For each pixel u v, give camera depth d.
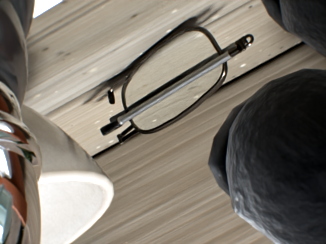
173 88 0.356
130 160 0.462
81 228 0.309
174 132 0.459
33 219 0.119
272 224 0.073
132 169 0.461
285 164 0.070
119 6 0.319
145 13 0.334
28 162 0.121
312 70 0.075
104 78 0.376
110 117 0.387
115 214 0.460
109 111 0.417
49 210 0.315
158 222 0.454
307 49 0.449
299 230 0.071
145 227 0.455
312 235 0.071
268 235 0.075
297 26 0.084
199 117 0.457
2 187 0.110
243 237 0.442
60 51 0.331
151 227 0.454
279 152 0.070
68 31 0.319
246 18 0.386
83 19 0.315
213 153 0.080
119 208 0.460
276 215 0.072
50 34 0.314
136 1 0.321
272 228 0.073
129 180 0.461
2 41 0.119
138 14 0.332
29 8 0.138
